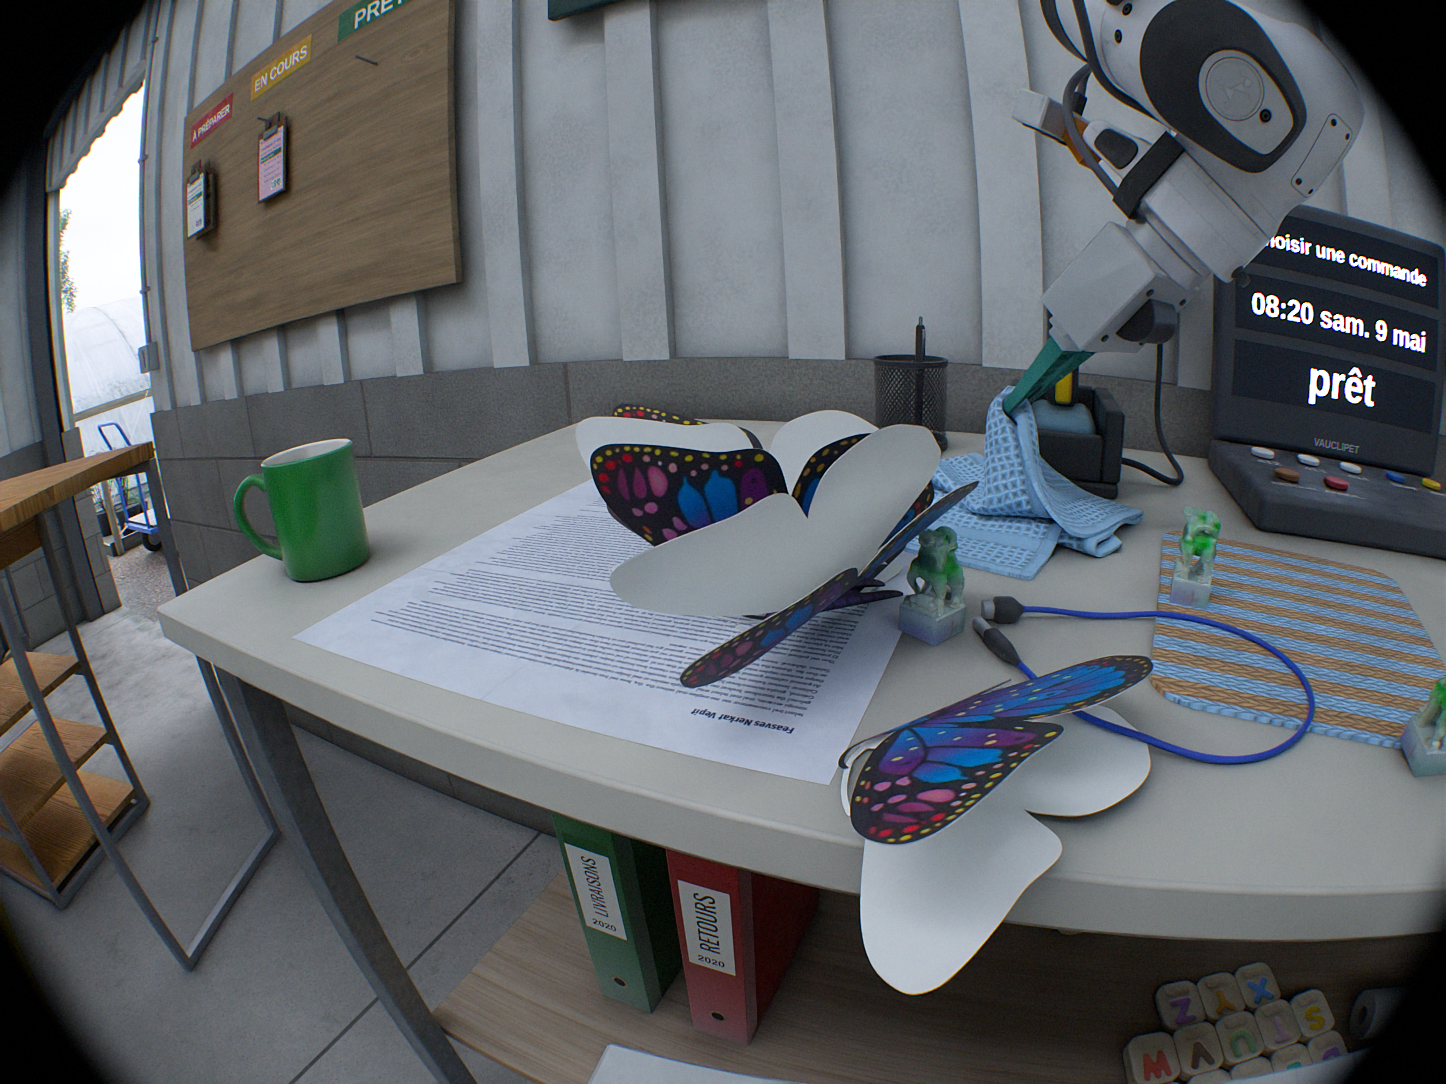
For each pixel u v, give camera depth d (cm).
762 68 80.0
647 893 74.2
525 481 73.0
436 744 32.6
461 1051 97.1
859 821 18.4
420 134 99.3
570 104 92.1
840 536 36.7
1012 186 72.4
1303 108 22.0
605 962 76.8
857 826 18.0
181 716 194.0
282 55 104.6
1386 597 35.3
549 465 78.8
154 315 159.7
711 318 96.9
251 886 128.4
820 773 27.9
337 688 35.5
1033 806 24.2
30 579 237.4
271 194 116.4
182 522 187.0
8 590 223.9
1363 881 16.3
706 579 32.6
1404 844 16.9
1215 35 20.3
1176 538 48.2
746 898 64.2
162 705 199.8
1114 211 69.9
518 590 46.7
